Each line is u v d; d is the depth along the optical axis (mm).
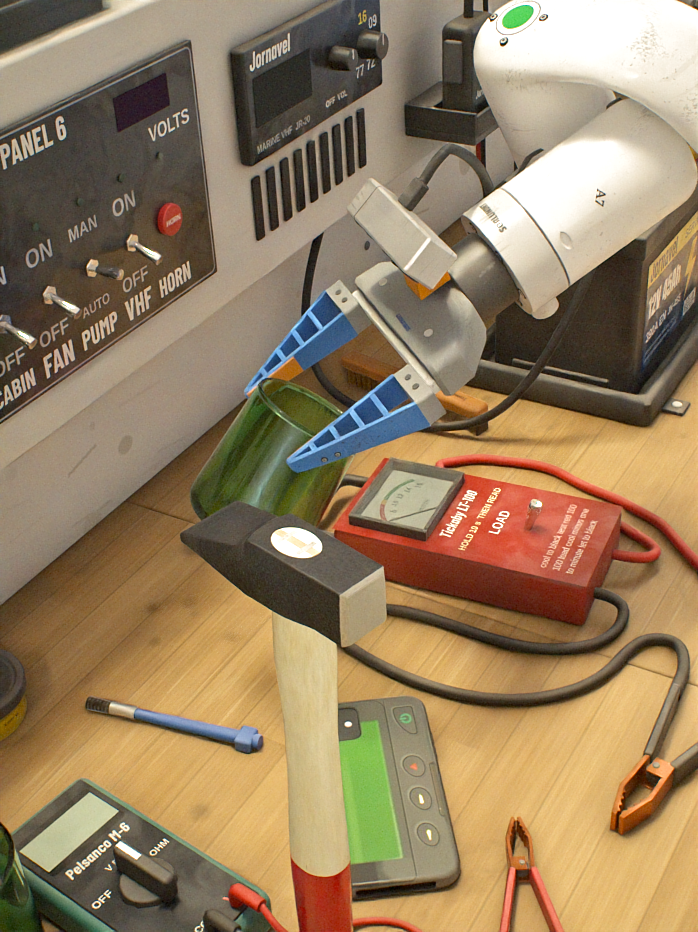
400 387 812
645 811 832
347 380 1305
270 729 919
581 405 1227
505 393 1265
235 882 777
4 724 919
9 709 913
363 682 953
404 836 822
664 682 938
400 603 1023
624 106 818
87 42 825
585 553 997
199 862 790
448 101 1183
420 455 1189
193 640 999
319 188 1107
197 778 886
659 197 813
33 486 1039
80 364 887
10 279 810
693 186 825
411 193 803
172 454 1195
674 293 1268
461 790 866
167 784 883
